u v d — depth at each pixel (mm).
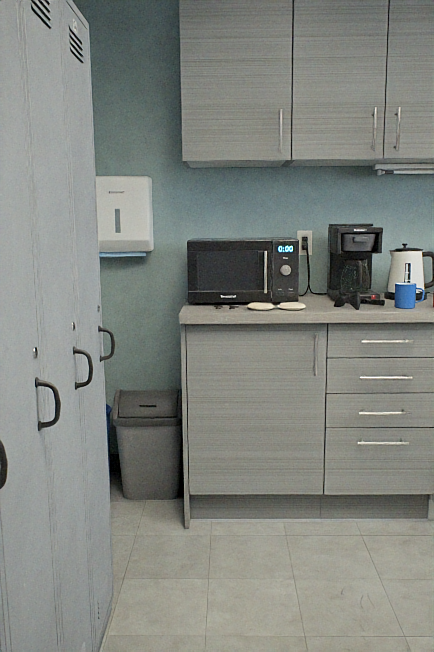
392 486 2494
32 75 1200
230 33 2432
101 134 2830
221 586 2144
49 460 1297
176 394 2784
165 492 2800
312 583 2156
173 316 2978
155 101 2800
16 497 1093
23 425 1133
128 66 2774
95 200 1767
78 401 1550
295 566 2262
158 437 2737
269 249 2503
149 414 2732
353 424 2450
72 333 1495
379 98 2466
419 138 2490
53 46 1348
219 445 2476
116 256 2930
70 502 1465
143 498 2809
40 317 1242
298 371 2415
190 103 2482
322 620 1957
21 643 1114
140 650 1829
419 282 2638
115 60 2771
